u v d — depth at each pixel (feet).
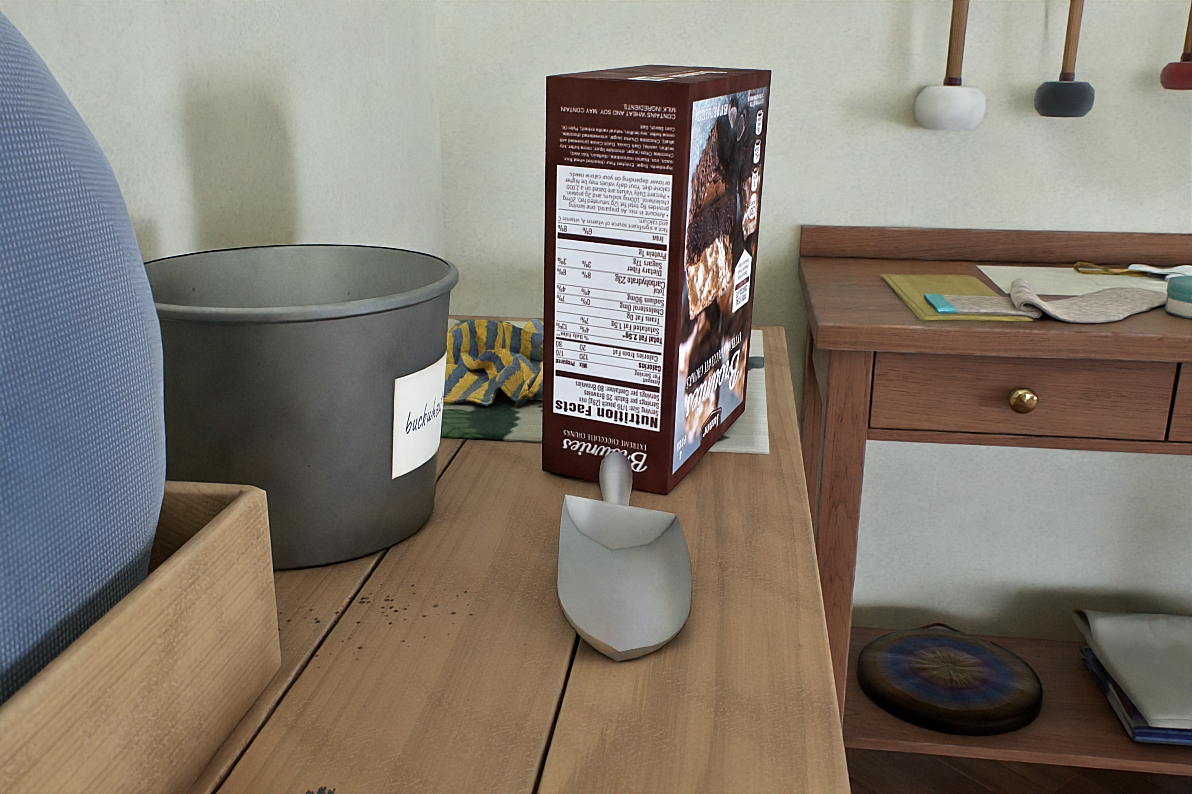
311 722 1.710
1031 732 5.400
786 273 6.094
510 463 2.778
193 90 3.349
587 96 2.357
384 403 2.154
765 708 1.752
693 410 2.664
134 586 1.530
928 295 4.860
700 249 2.511
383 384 2.137
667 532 2.255
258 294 2.588
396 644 1.933
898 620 6.633
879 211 5.932
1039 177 5.778
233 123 3.620
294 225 4.153
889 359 4.599
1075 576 6.409
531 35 5.887
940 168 5.826
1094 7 5.507
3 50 1.247
